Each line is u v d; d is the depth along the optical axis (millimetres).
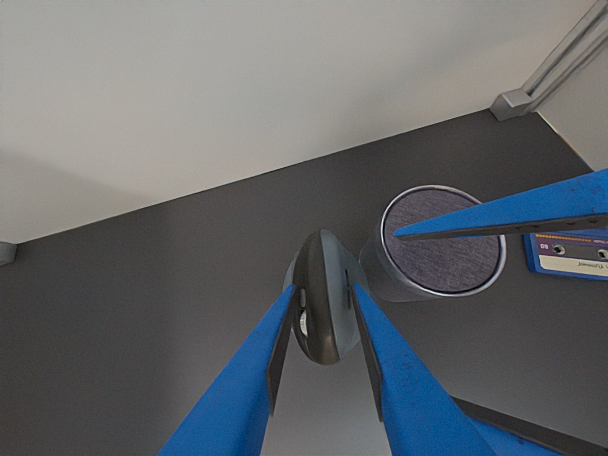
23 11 134
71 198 280
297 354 245
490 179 296
